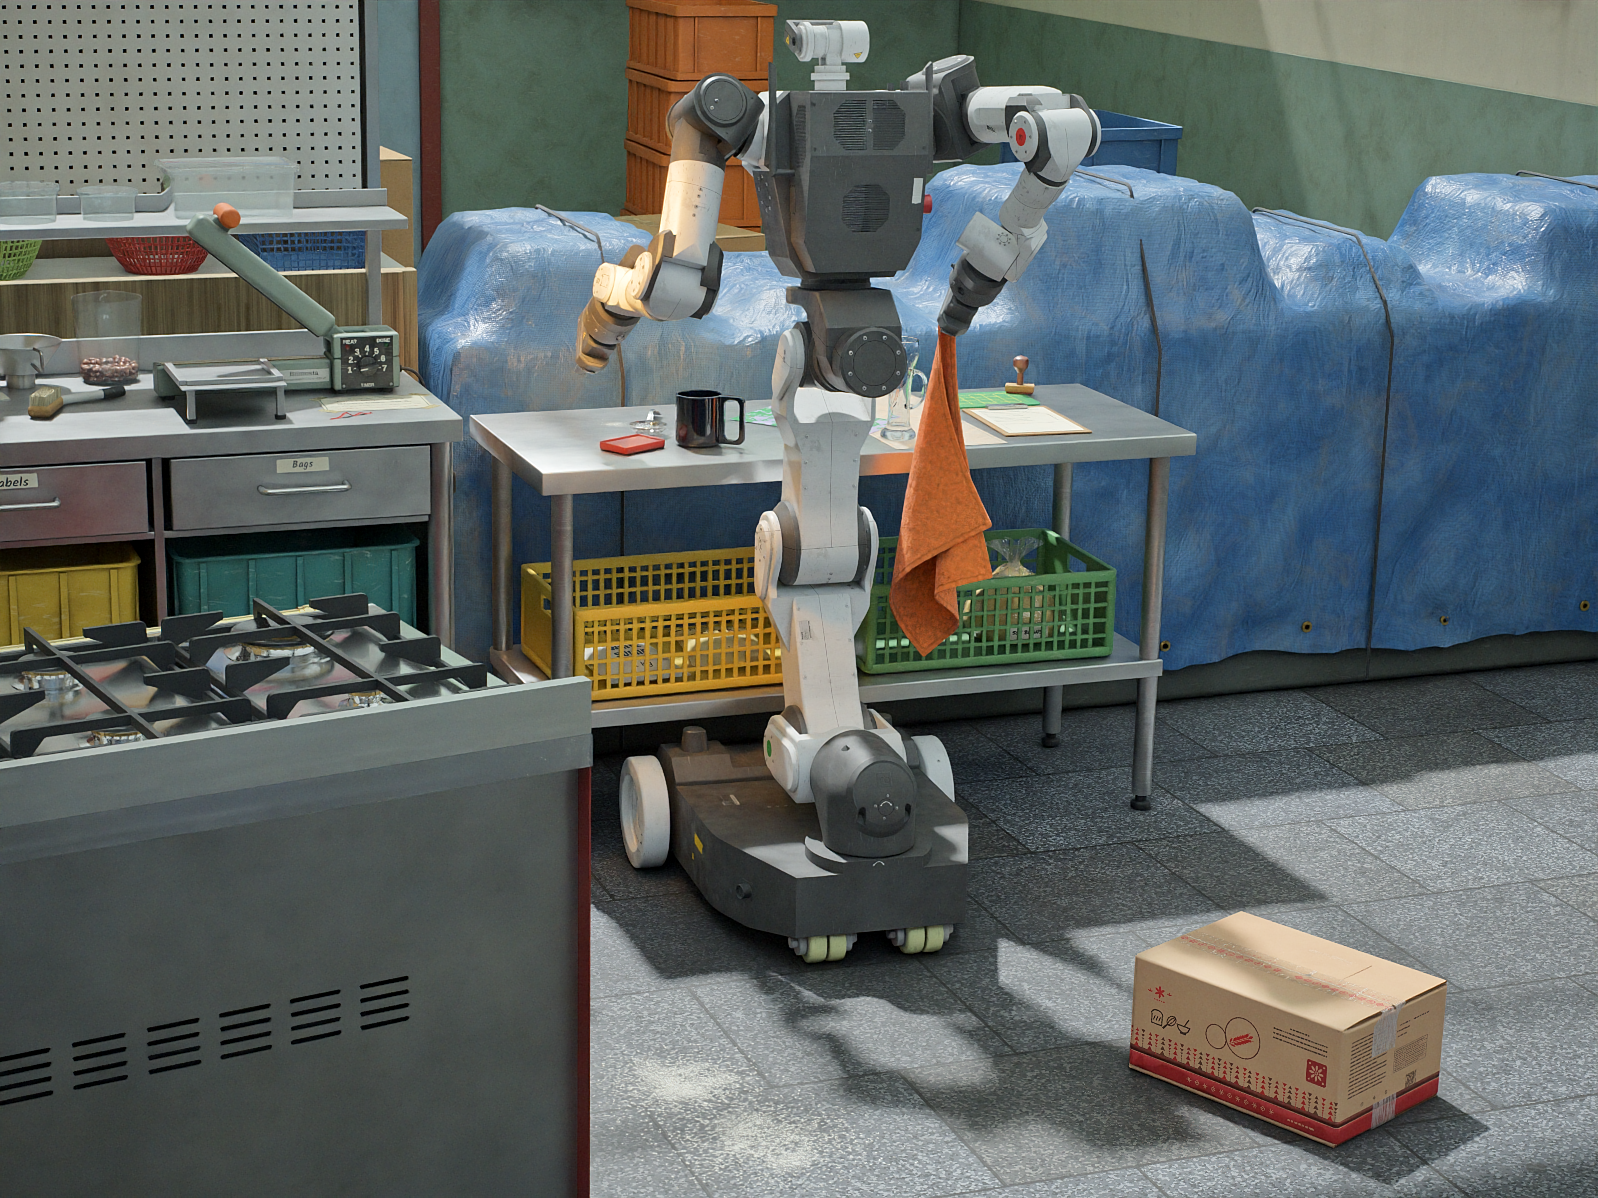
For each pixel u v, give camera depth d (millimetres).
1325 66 8562
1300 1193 4012
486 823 3194
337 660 3355
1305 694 6298
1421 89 8094
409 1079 3221
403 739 3083
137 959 3012
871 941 4869
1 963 2935
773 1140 4135
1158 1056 4352
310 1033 3141
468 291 5608
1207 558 6108
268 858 3064
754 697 5184
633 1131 4152
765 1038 4476
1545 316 6274
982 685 5342
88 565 4685
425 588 5075
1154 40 9550
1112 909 5036
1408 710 6202
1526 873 5255
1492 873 5251
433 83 10316
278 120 6193
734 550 5520
